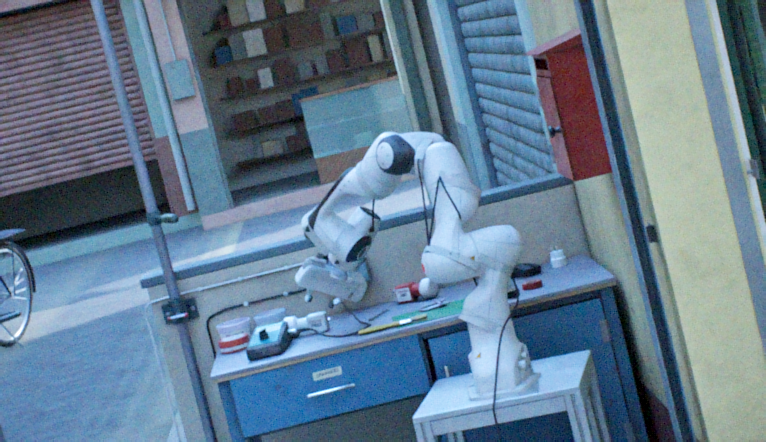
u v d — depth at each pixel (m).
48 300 15.178
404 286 5.192
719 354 4.066
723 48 3.998
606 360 4.832
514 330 4.814
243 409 4.800
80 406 9.555
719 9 4.134
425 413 4.357
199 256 15.768
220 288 5.305
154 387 9.576
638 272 4.079
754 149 4.169
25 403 10.100
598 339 4.826
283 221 17.124
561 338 4.822
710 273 4.047
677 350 4.209
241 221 18.205
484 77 8.209
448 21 8.849
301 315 5.323
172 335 5.314
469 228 5.317
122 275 15.746
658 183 4.022
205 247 16.437
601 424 4.619
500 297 4.426
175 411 8.743
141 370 10.253
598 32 3.994
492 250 4.407
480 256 4.402
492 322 4.418
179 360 5.322
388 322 4.945
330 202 4.799
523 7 5.473
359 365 4.800
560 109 4.318
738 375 4.072
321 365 4.796
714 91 4.002
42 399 10.093
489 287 4.418
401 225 5.311
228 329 5.186
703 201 4.030
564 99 4.316
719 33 3.994
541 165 6.828
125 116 5.170
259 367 4.784
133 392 9.582
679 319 4.072
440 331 4.820
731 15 4.217
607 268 5.050
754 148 4.169
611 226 4.767
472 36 8.448
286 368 4.793
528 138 7.019
